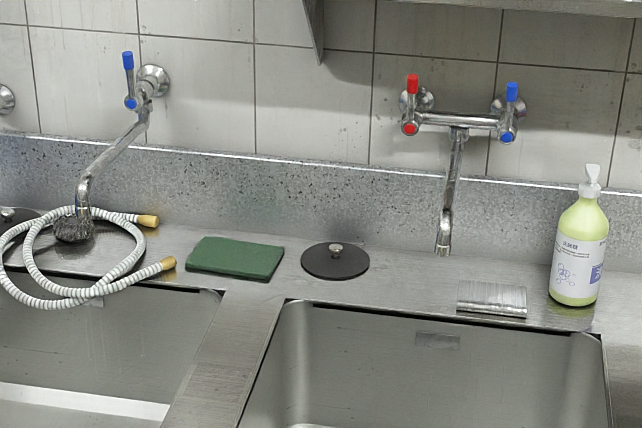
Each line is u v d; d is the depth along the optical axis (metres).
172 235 1.844
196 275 1.727
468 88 1.677
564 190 1.706
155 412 1.824
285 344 1.686
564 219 1.617
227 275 1.729
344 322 1.674
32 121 1.857
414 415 1.738
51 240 1.821
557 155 1.703
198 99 1.775
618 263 1.751
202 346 1.551
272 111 1.760
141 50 1.751
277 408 1.704
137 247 1.767
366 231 1.812
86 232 1.814
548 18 1.599
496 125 1.624
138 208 1.877
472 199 1.745
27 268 1.726
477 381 1.681
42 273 1.740
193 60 1.743
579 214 1.601
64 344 1.805
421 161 1.753
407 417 1.742
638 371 1.515
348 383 1.731
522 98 1.668
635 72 1.614
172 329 1.746
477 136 1.713
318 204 1.804
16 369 1.854
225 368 1.505
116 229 1.860
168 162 1.820
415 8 1.630
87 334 1.785
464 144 1.724
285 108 1.753
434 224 1.781
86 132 1.847
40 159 1.866
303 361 1.724
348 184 1.775
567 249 1.619
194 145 1.819
